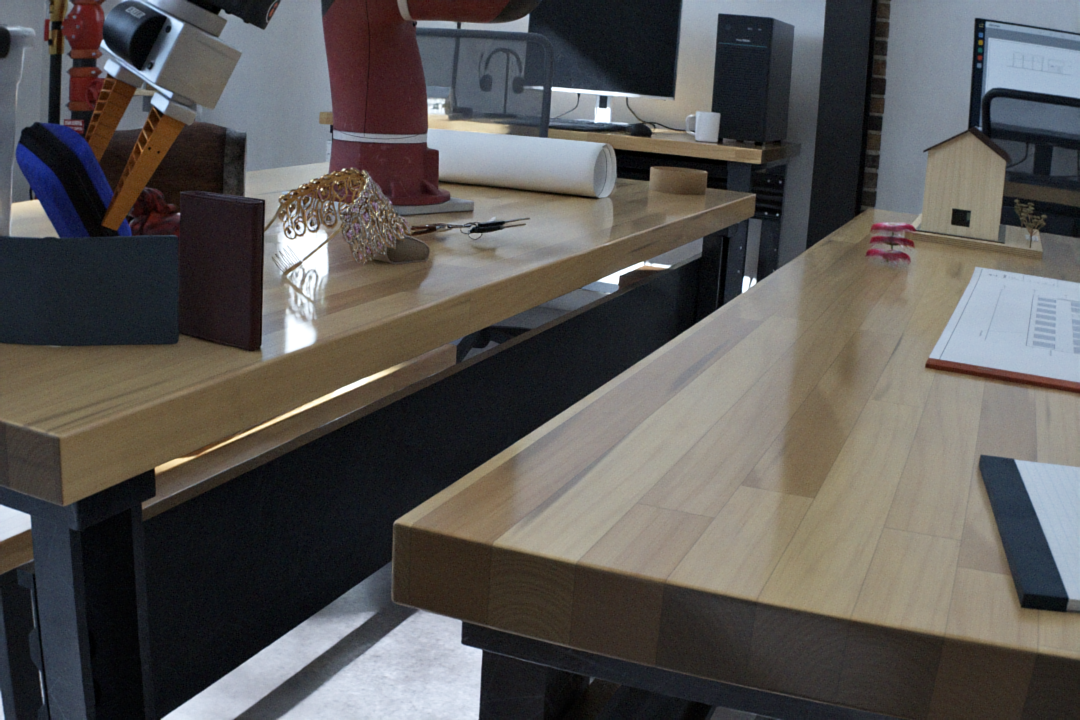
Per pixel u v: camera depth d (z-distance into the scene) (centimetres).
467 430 138.1
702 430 75.7
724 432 75.5
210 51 90.4
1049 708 47.0
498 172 203.4
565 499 62.3
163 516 87.8
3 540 123.7
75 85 503.2
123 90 97.8
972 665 48.0
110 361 82.3
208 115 545.4
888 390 88.4
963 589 53.0
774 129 412.4
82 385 76.0
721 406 81.3
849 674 50.3
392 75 164.0
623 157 446.7
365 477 117.0
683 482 65.9
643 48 434.6
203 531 92.9
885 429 78.2
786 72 420.7
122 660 82.9
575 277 142.3
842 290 130.0
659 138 392.2
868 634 49.6
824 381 89.8
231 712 177.8
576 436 72.9
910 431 78.0
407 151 167.3
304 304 104.8
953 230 180.1
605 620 54.4
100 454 69.5
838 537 58.9
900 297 128.6
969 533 60.0
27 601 130.6
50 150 87.2
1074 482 66.8
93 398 73.4
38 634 75.8
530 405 155.4
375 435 117.7
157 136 91.0
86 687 75.4
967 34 411.6
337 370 94.7
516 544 56.0
